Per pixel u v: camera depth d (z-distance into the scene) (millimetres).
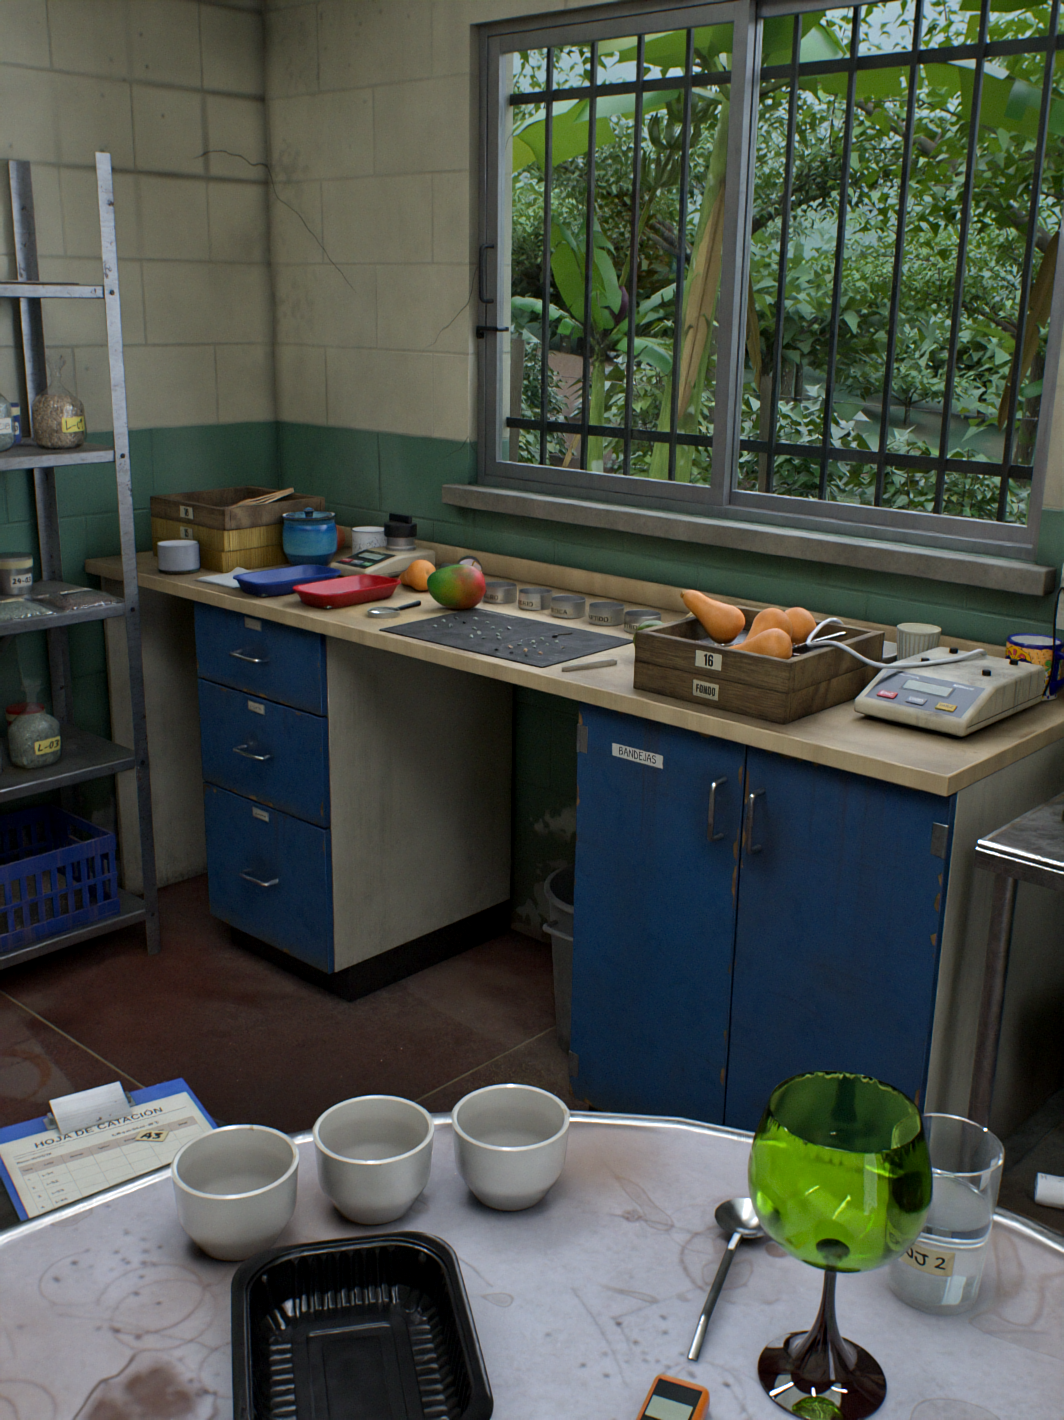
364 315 3491
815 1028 2234
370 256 3436
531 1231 995
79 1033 3027
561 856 3393
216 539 3291
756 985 2298
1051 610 2456
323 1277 917
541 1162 993
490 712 3330
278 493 3522
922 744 2110
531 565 3231
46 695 3466
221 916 3363
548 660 2547
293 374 3720
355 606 2972
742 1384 858
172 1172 950
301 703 2983
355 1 3303
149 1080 2852
